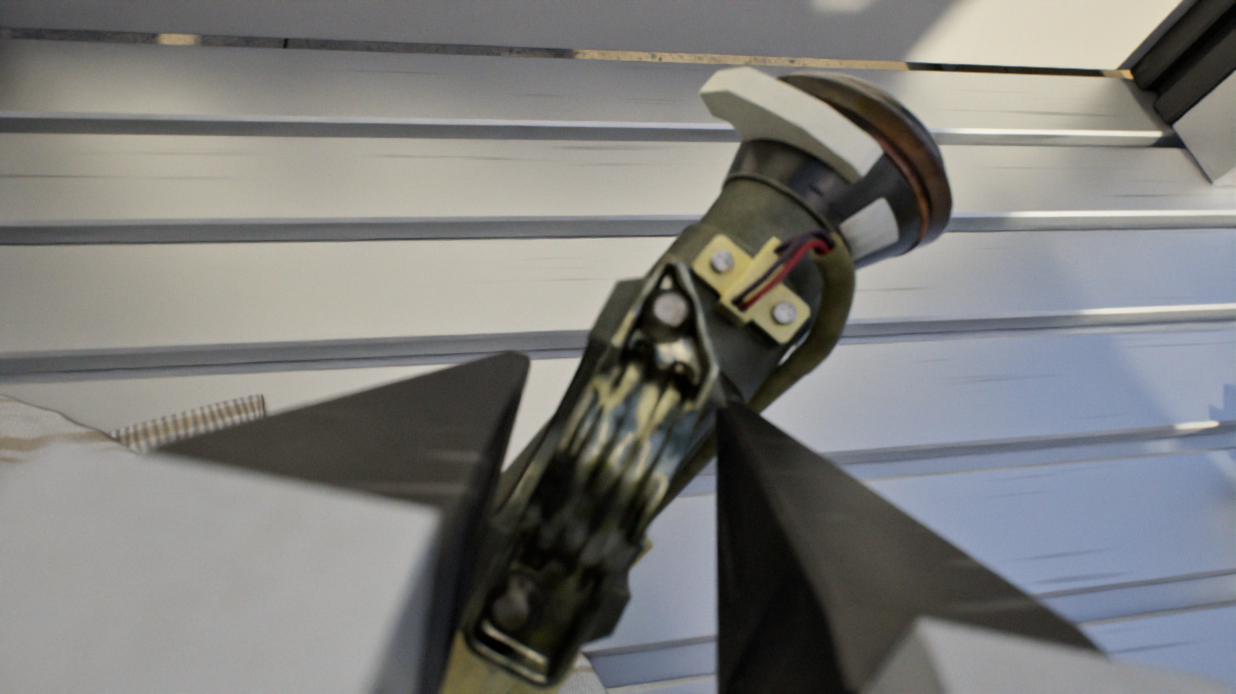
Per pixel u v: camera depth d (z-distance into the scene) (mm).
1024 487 213
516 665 82
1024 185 284
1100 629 193
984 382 231
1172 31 314
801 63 1521
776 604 66
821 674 52
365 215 229
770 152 116
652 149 264
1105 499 215
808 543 63
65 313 197
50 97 235
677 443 83
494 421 74
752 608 71
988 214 273
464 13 264
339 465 56
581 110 269
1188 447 244
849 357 228
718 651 78
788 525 67
